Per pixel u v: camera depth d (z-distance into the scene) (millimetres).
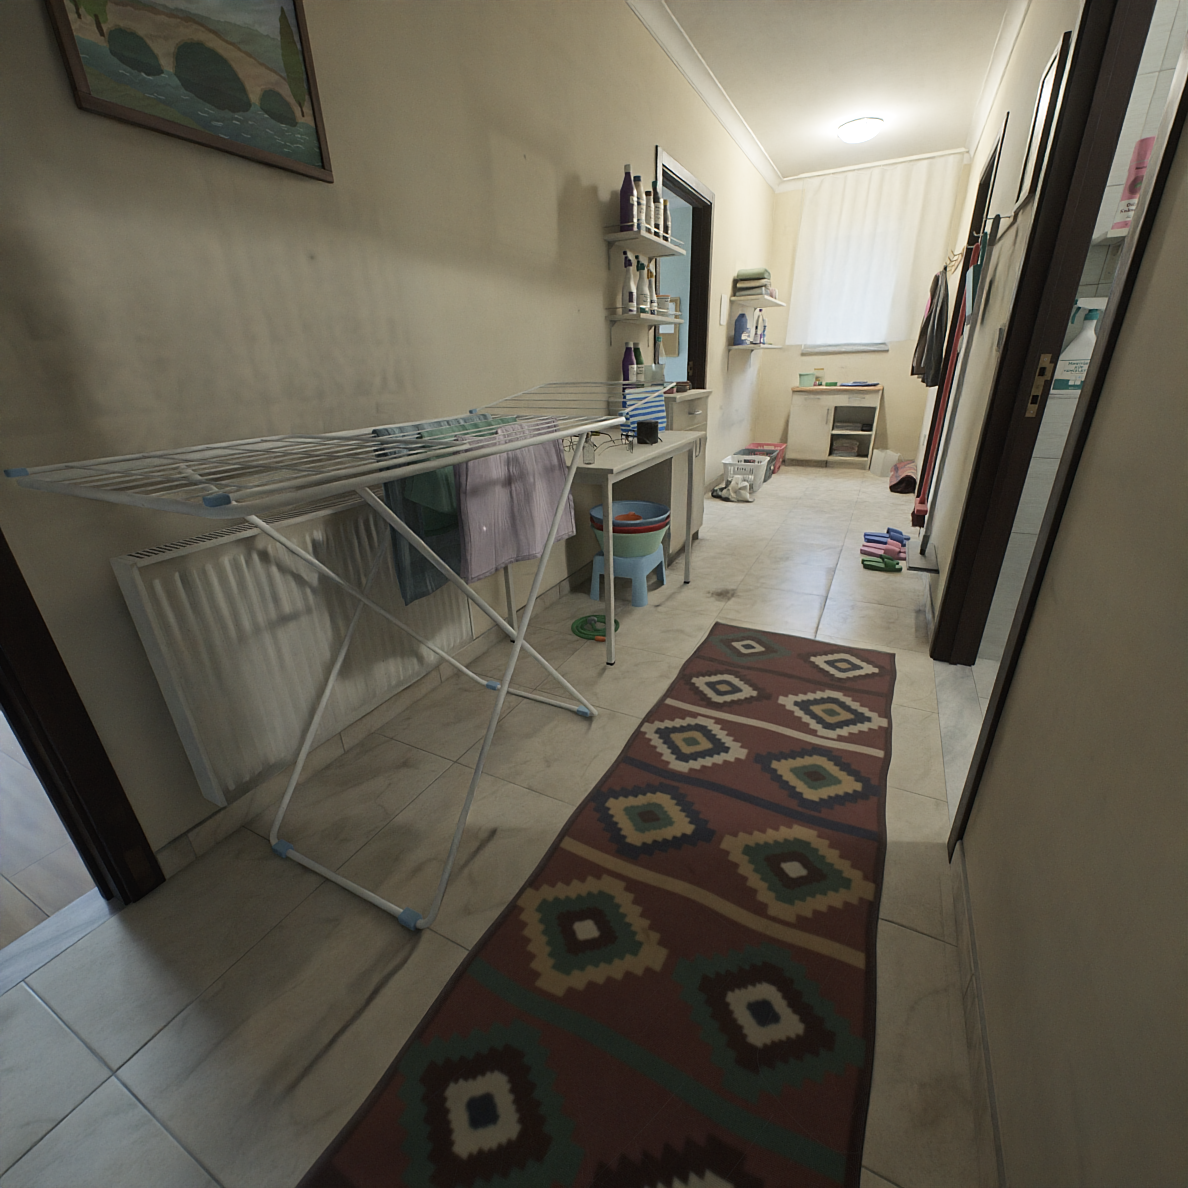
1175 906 466
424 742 1671
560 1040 922
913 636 2214
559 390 2396
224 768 1228
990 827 1009
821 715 1737
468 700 1875
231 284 1180
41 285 923
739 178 4188
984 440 1740
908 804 1389
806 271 5264
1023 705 942
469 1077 877
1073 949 627
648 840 1302
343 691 1488
